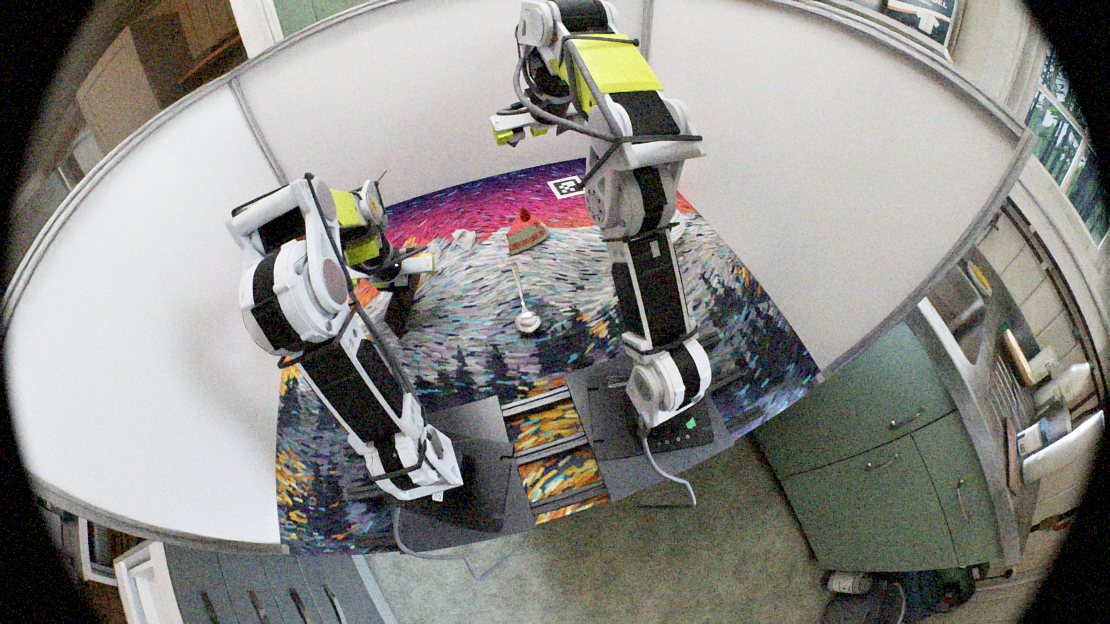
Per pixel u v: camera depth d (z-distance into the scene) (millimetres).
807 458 715
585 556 857
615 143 203
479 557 855
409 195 823
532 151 850
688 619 681
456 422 440
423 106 639
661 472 358
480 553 863
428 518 355
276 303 151
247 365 408
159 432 170
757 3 314
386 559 819
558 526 923
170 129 205
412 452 261
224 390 331
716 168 628
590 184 279
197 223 310
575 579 809
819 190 393
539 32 230
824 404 636
